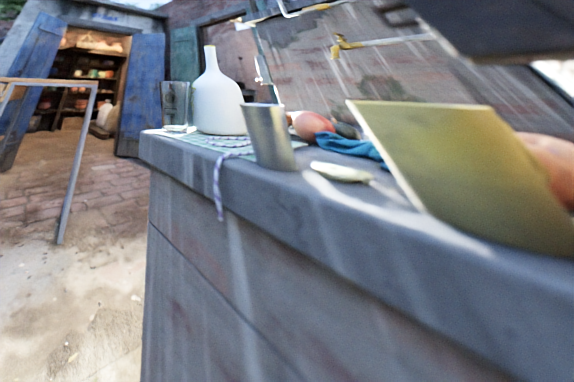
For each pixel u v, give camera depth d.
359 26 0.853
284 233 0.220
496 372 0.126
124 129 2.485
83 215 1.241
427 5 0.171
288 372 0.190
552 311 0.116
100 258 0.929
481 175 0.162
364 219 0.181
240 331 0.228
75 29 4.821
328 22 0.953
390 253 0.164
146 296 0.338
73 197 1.440
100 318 0.687
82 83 1.476
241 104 0.340
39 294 0.760
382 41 0.643
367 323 0.168
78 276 0.837
